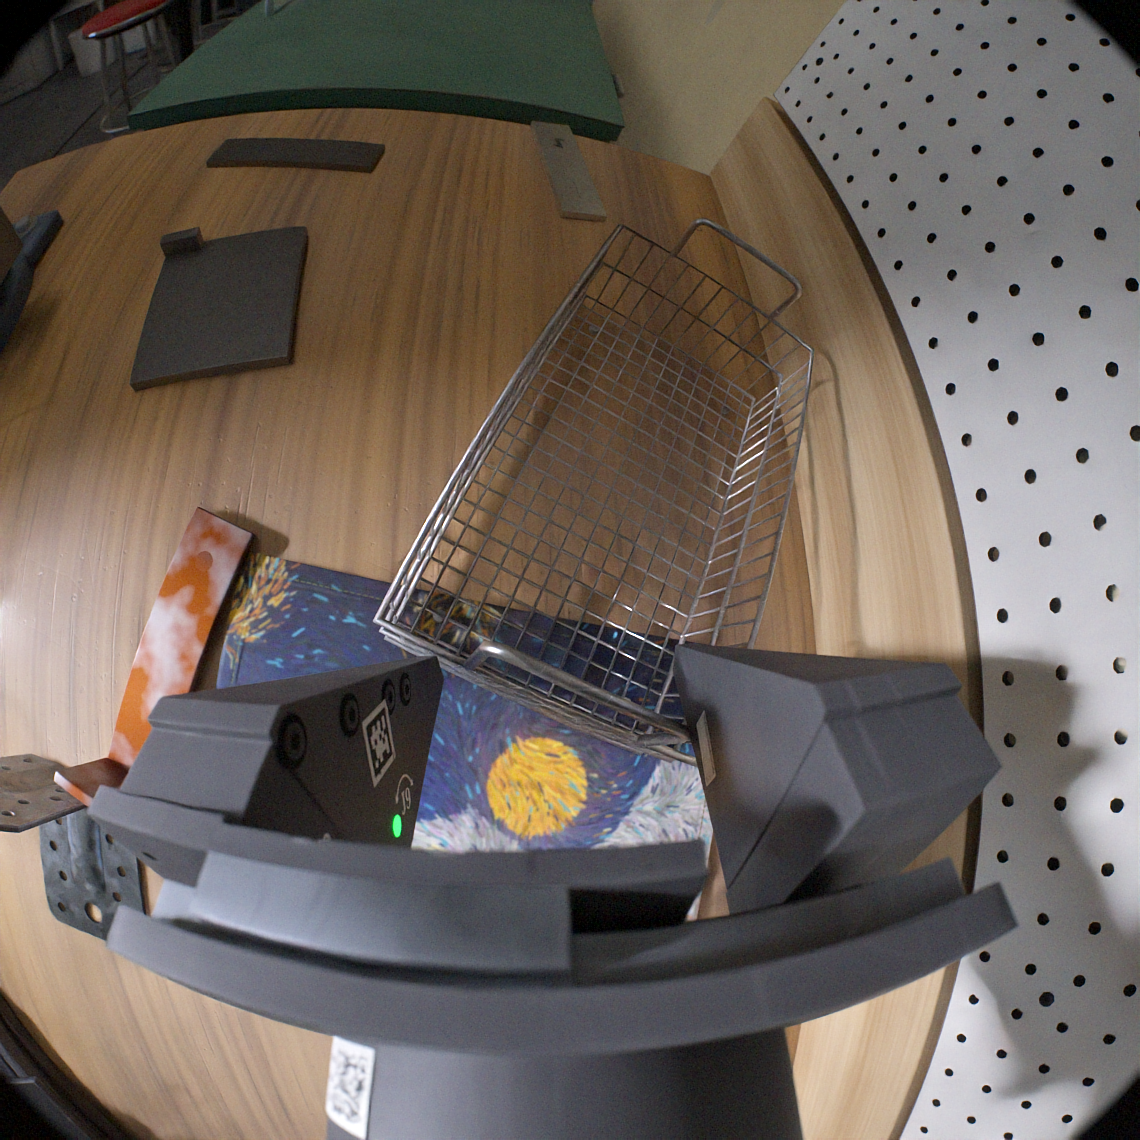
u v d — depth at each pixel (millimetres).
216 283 195
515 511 229
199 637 168
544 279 263
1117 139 53
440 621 201
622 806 211
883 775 50
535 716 209
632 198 307
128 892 133
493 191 270
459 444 227
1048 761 122
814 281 252
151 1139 76
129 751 148
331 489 205
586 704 216
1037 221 107
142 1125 79
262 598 183
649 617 229
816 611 265
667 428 257
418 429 222
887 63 144
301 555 195
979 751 50
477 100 320
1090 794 100
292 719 63
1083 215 85
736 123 326
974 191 131
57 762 136
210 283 194
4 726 126
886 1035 152
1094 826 95
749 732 86
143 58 1060
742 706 90
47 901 112
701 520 250
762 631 257
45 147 832
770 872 72
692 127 398
